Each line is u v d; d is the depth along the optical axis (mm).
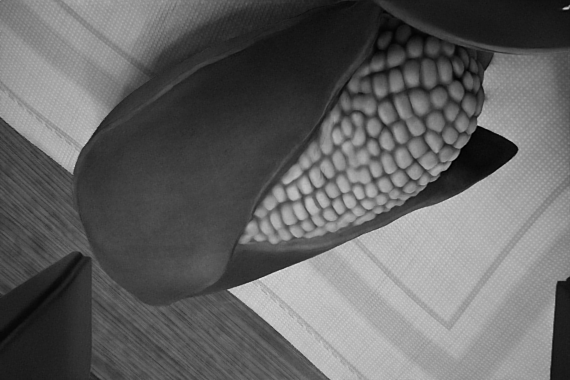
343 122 281
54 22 362
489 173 297
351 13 288
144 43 355
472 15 210
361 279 381
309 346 408
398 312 384
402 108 276
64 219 416
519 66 314
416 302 378
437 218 355
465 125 281
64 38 365
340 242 300
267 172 289
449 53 279
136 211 315
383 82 277
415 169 284
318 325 400
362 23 274
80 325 130
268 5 331
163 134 309
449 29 216
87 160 332
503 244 352
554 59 309
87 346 135
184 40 349
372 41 270
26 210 421
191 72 309
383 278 377
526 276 356
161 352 441
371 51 281
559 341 131
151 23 350
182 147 303
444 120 278
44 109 384
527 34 210
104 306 437
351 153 282
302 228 297
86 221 332
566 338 128
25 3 362
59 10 359
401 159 281
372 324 391
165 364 444
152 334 437
